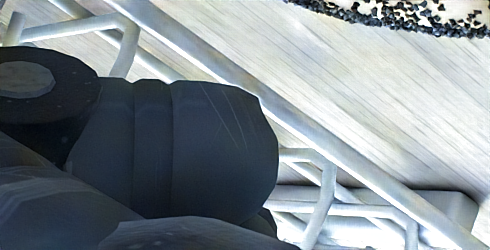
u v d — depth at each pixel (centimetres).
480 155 34.9
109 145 10.6
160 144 10.6
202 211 10.8
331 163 32.6
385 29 29.9
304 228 42.1
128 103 10.8
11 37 32.3
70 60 11.2
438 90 32.0
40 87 10.6
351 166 32.4
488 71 29.7
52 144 10.4
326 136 31.8
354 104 35.2
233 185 10.8
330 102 35.9
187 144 10.7
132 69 40.2
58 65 11.1
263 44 33.9
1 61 11.0
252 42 34.1
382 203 40.4
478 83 30.6
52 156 10.4
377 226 40.0
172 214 10.9
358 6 19.0
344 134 37.8
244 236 5.8
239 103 11.0
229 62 30.1
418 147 36.3
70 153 10.5
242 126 10.9
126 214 6.2
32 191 5.8
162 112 10.8
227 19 33.3
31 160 6.5
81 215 5.8
